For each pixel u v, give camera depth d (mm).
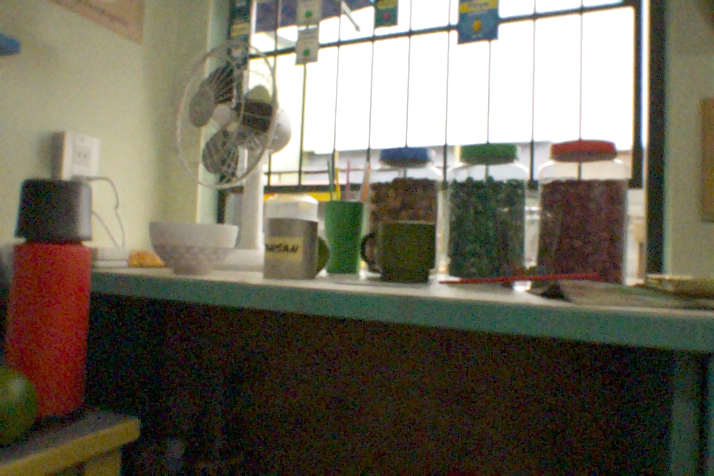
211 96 773
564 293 451
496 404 827
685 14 758
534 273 608
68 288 509
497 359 830
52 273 499
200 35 1145
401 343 898
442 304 459
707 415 379
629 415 666
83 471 504
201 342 1078
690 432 393
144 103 1094
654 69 831
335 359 948
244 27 1028
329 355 954
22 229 498
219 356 1057
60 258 503
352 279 698
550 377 796
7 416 433
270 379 1003
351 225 857
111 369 1000
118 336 1014
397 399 895
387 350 908
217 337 1061
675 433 397
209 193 1157
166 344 1117
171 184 1154
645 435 530
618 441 752
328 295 506
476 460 834
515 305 434
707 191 724
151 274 617
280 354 997
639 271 2147
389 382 903
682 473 394
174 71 1171
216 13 1162
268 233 643
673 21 764
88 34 960
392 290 517
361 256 718
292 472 972
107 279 633
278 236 632
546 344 801
